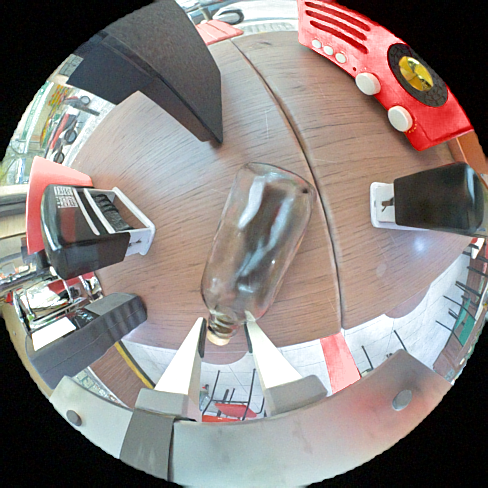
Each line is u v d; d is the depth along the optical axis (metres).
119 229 0.089
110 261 0.076
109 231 0.076
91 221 0.066
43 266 0.094
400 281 0.080
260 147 0.089
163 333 0.127
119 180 0.114
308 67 0.069
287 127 0.084
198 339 0.074
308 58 0.065
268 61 0.074
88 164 0.125
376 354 1.022
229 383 1.409
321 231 0.089
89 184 0.118
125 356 1.645
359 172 0.079
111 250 0.073
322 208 0.089
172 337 0.126
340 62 0.051
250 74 0.080
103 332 0.071
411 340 0.897
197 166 0.098
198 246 0.105
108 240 0.068
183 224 0.105
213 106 0.073
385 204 0.077
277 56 0.071
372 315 0.088
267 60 0.074
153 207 0.109
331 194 0.085
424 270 0.073
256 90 0.082
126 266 0.124
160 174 0.104
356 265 0.087
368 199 0.080
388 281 0.083
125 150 0.109
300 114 0.080
